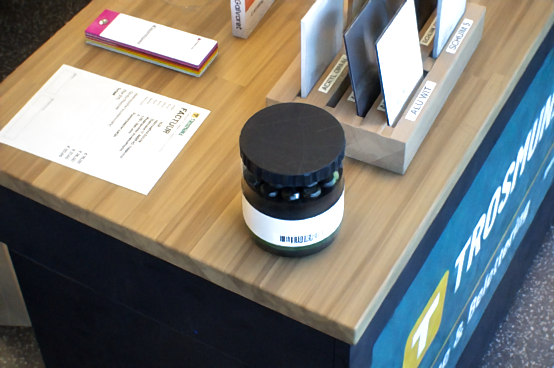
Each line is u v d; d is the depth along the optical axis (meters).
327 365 1.114
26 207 1.231
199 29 1.345
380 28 1.168
